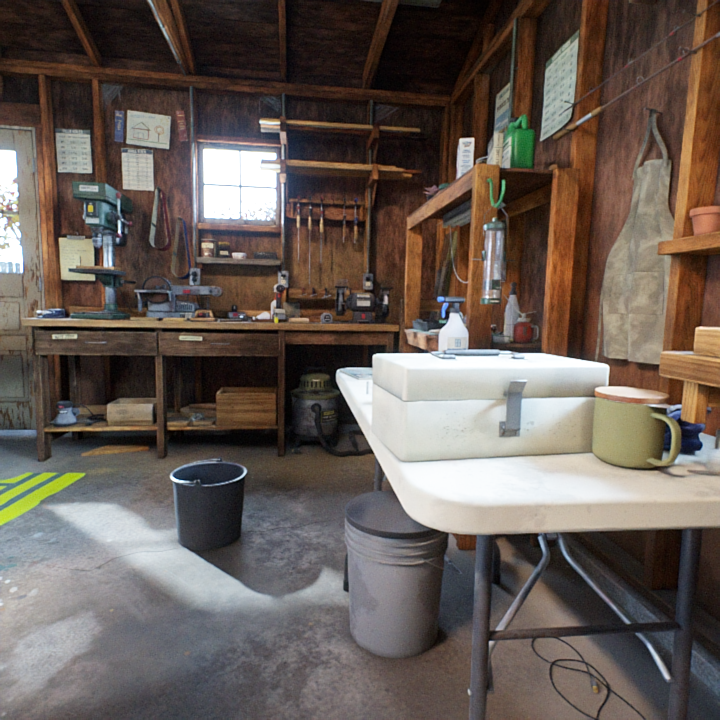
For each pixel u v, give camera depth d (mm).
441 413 721
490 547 739
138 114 3490
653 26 1728
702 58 1414
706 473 704
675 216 1493
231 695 1258
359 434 3748
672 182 1628
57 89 3416
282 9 2992
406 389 706
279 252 3710
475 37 3307
